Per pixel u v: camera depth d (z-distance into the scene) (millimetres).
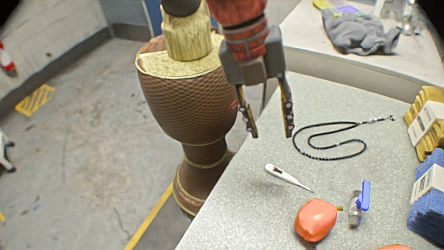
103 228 1461
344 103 689
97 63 2946
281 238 457
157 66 729
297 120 660
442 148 468
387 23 881
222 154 1162
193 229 487
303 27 875
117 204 1566
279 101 720
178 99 730
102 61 2963
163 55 760
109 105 2299
